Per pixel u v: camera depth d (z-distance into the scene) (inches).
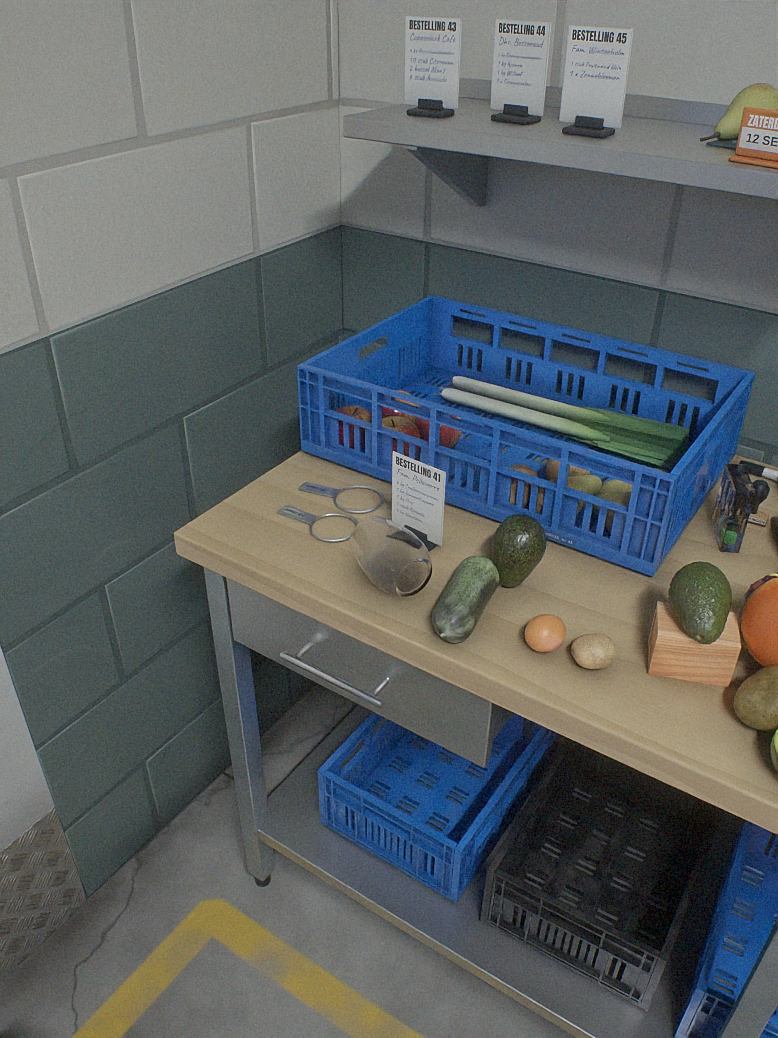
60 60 42.51
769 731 35.63
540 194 56.02
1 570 49.88
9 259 43.91
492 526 49.20
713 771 34.61
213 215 54.82
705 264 52.10
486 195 58.22
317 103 59.52
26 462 48.96
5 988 60.73
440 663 40.62
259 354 63.19
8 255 43.79
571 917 51.80
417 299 65.43
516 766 60.68
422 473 45.18
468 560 43.22
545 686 38.65
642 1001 51.78
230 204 55.75
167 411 57.15
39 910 62.16
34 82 41.76
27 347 46.62
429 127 46.29
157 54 47.19
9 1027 58.42
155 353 54.57
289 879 68.65
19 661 53.28
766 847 62.07
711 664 38.12
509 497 48.37
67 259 46.83
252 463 66.62
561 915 51.95
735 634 37.94
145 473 57.30
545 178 55.32
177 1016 59.41
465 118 48.55
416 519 47.03
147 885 68.01
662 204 51.90
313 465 54.78
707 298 53.08
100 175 46.80
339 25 58.42
